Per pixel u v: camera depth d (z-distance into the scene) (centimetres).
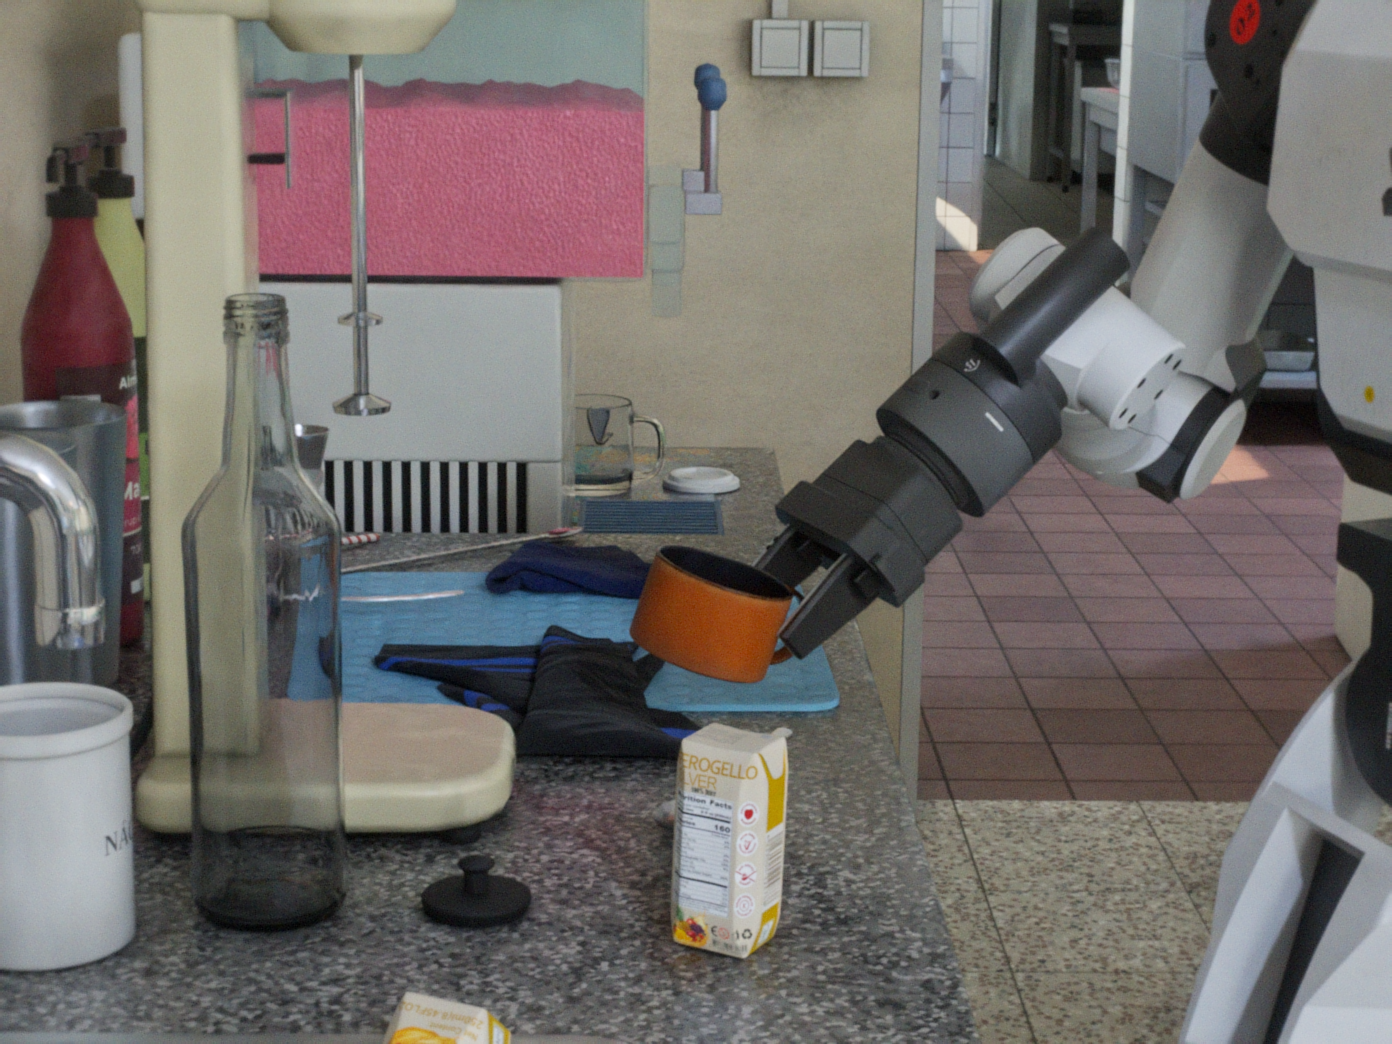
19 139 203.9
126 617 169.0
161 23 128.0
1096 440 163.5
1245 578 560.1
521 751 147.7
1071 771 429.5
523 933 122.4
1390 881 144.3
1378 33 142.0
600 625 174.9
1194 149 168.9
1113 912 367.9
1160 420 171.1
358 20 126.6
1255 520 615.8
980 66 1110.3
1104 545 588.6
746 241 383.8
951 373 146.9
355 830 133.3
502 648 168.2
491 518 215.3
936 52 378.1
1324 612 532.9
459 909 123.0
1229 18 163.4
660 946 121.0
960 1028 112.5
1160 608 534.2
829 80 378.7
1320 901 155.3
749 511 265.8
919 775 426.4
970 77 1111.3
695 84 236.6
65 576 86.2
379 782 133.3
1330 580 559.5
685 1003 114.7
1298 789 157.9
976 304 151.7
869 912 125.6
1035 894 374.4
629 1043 110.5
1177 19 681.3
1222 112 165.9
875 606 396.9
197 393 132.2
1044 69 1437.6
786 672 164.5
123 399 166.1
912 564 143.6
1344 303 147.0
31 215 208.1
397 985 116.2
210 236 130.4
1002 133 1563.8
